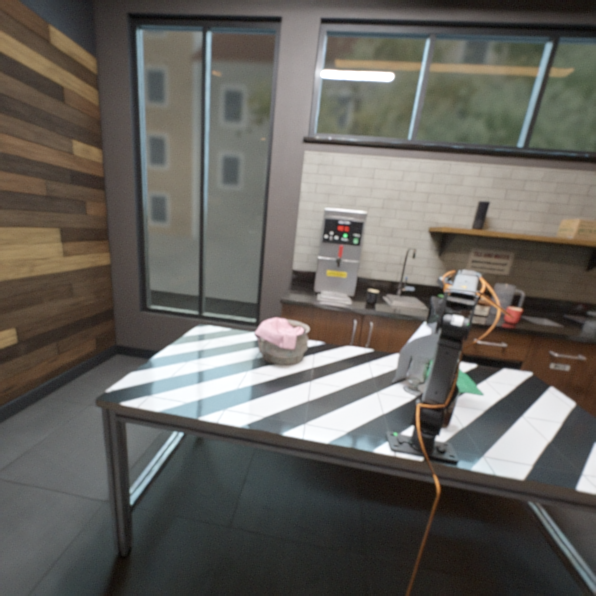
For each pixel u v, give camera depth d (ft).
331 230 6.001
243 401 3.226
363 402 3.438
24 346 5.991
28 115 5.483
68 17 6.010
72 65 6.255
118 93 6.943
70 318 7.026
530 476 2.561
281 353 4.058
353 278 6.207
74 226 6.817
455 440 2.933
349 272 6.186
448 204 6.610
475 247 6.769
